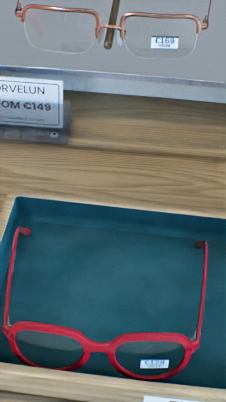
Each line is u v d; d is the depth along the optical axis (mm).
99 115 823
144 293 634
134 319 613
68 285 637
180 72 772
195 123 818
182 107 839
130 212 680
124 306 623
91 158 769
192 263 660
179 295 633
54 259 658
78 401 561
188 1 721
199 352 591
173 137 799
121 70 777
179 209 677
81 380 541
